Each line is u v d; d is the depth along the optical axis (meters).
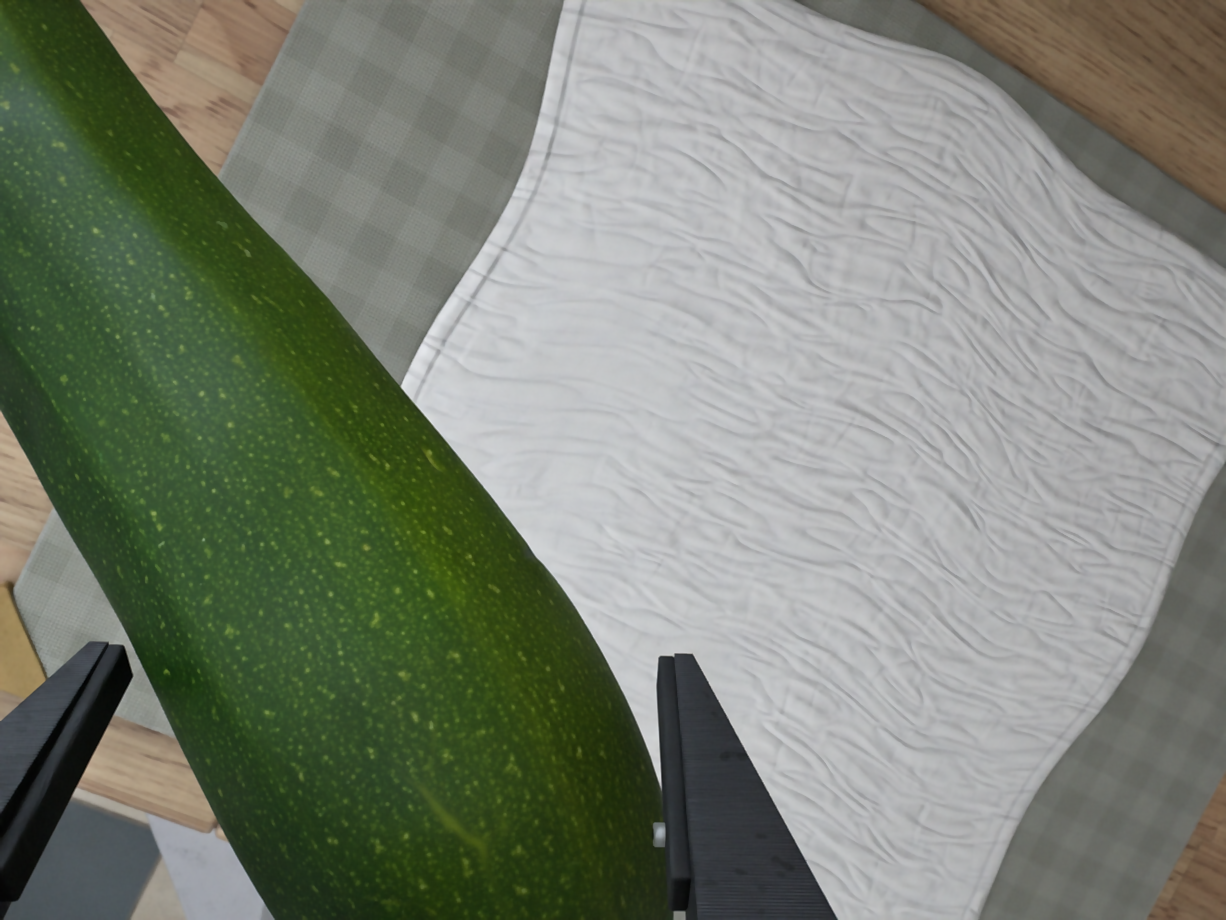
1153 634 0.565
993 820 0.559
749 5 0.471
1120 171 0.523
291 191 0.444
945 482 0.526
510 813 0.114
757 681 0.519
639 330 0.483
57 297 0.123
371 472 0.123
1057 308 0.525
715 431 0.496
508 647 0.120
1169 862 0.588
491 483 0.478
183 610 0.118
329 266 0.451
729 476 0.501
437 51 0.448
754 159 0.482
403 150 0.451
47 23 0.134
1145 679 0.568
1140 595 0.559
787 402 0.502
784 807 0.532
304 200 0.445
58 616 0.448
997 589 0.540
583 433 0.484
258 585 0.116
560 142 0.463
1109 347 0.535
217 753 0.119
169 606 0.119
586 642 0.133
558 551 0.489
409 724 0.113
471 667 0.117
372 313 0.457
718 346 0.491
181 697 0.121
